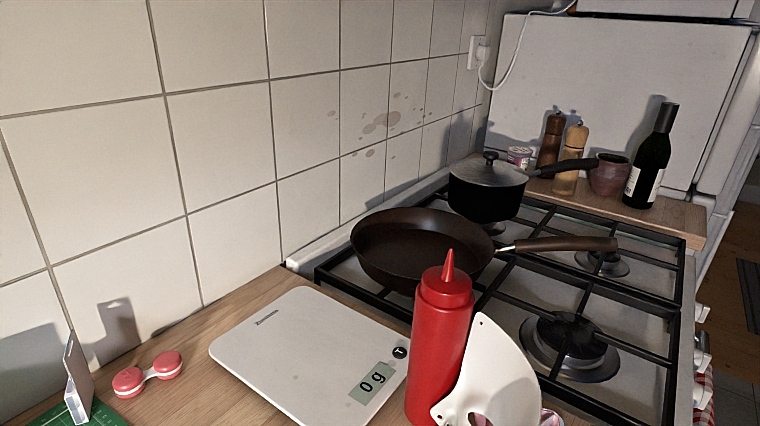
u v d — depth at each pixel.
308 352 0.501
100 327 0.474
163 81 0.453
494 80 1.195
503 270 0.709
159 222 0.497
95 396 0.450
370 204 0.879
